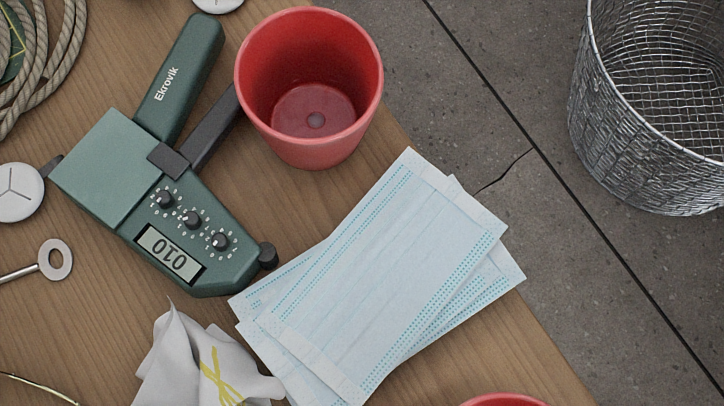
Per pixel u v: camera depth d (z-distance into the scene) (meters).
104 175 0.638
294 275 0.628
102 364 0.630
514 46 1.749
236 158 0.682
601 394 1.527
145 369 0.609
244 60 0.609
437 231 0.628
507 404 0.540
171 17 0.723
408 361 0.631
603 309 1.576
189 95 0.670
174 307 0.583
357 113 0.683
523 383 0.626
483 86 1.720
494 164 1.667
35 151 0.684
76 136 0.688
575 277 1.595
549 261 1.605
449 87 1.720
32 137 0.688
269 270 0.653
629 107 1.284
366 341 0.607
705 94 1.715
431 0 1.784
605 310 1.575
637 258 1.607
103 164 0.641
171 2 0.728
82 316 0.642
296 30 0.633
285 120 0.684
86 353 0.633
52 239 0.658
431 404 0.621
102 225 0.657
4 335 0.637
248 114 0.589
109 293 0.647
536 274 1.597
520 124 1.696
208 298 0.646
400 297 0.616
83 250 0.658
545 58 1.740
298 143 0.583
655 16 1.772
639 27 1.763
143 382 0.593
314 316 0.608
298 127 0.681
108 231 0.663
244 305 0.623
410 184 0.640
